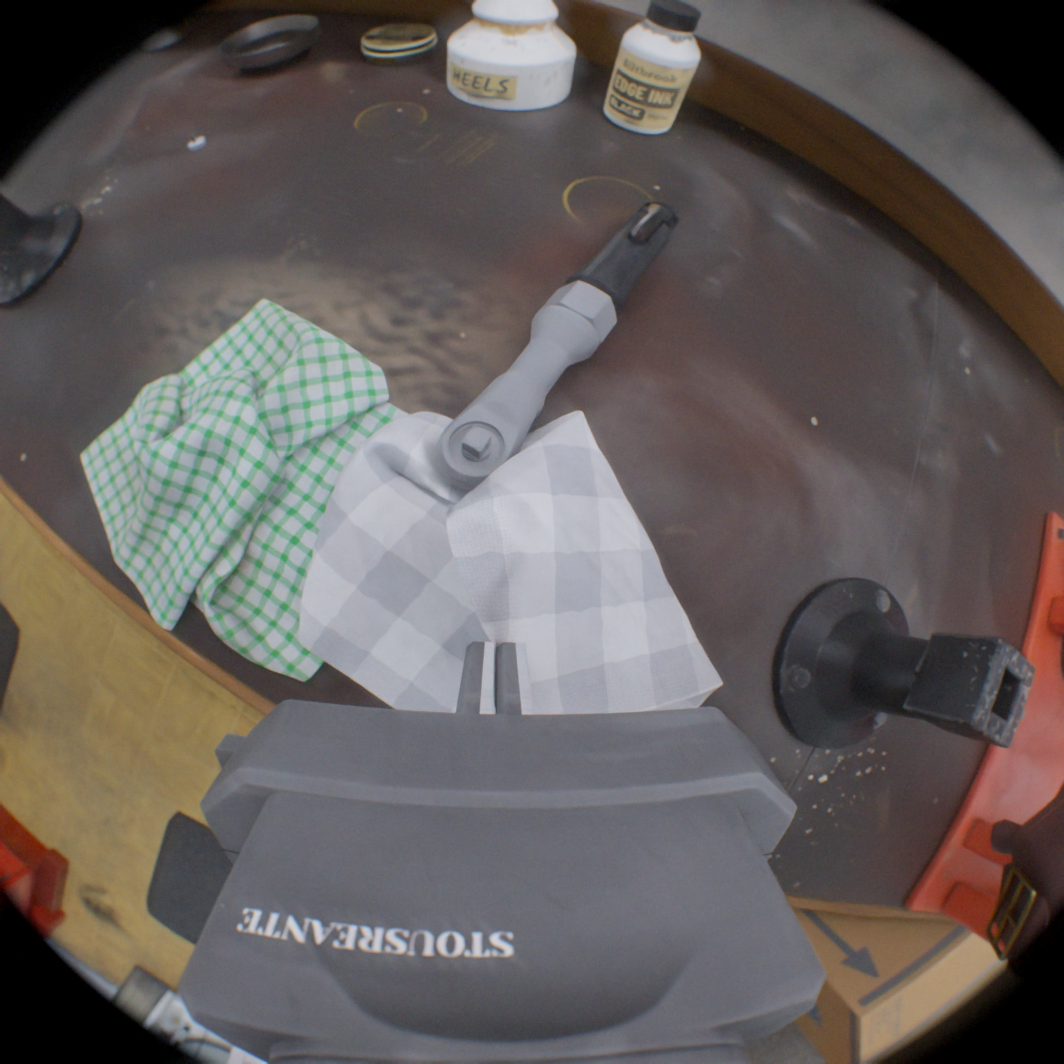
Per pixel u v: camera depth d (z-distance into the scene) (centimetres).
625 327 26.9
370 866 5.0
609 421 26.0
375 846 5.4
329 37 28.7
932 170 25.7
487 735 7.9
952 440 29.6
